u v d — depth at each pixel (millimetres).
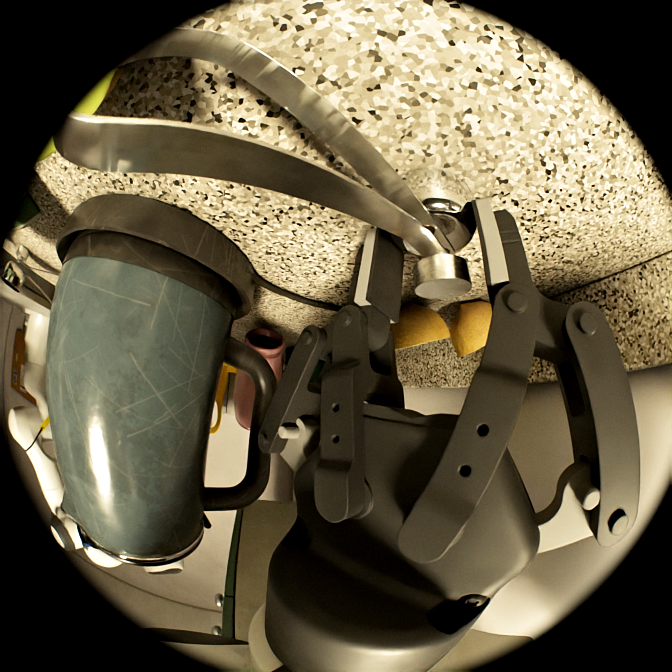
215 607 823
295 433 84
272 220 99
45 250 61
